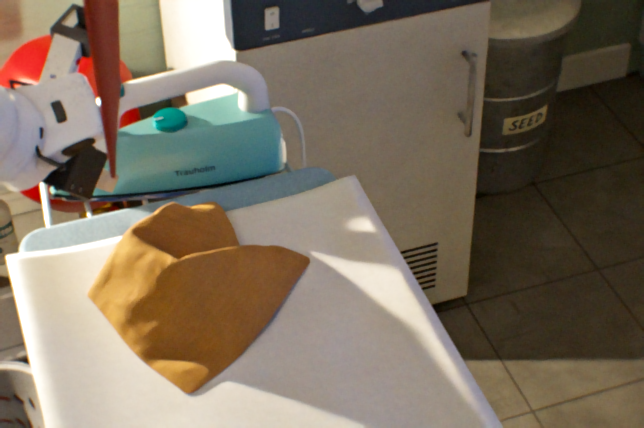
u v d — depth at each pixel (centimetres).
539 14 255.4
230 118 150.5
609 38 309.9
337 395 124.9
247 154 150.4
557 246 270.9
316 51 205.4
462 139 228.4
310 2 199.0
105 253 141.0
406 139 223.9
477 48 216.3
